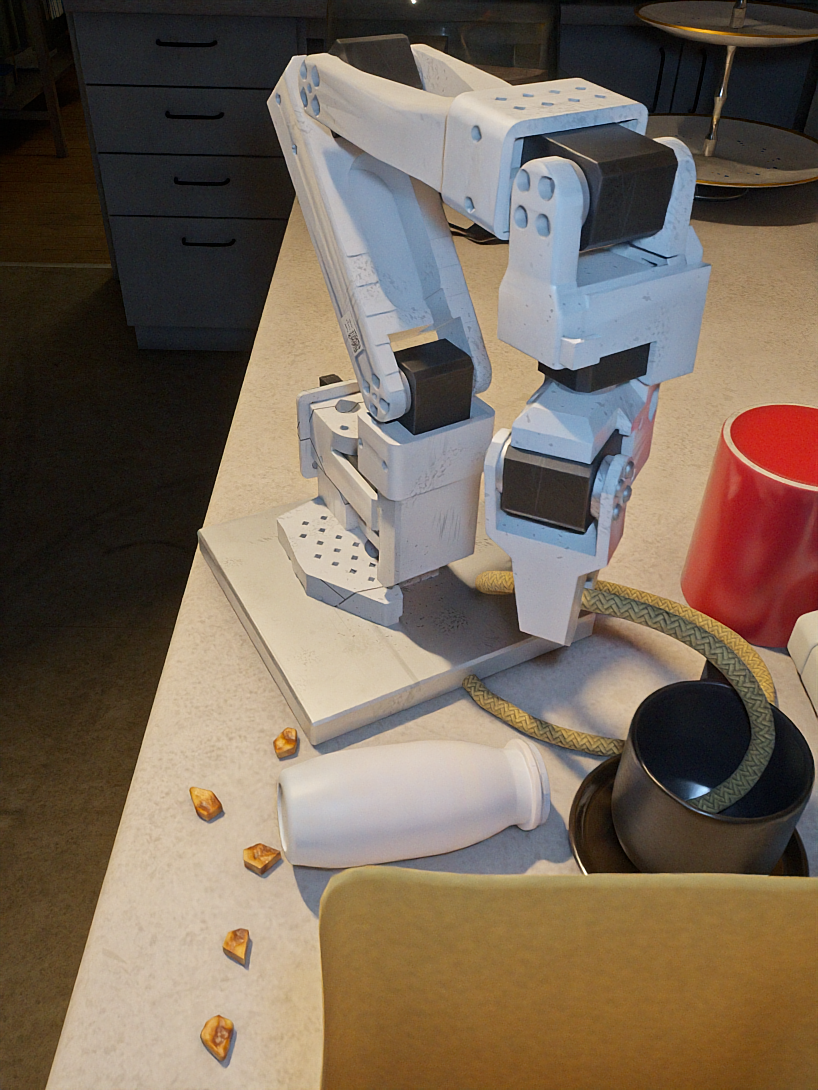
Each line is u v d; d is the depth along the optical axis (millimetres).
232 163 2241
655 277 272
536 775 361
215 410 2372
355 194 382
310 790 339
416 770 349
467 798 348
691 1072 232
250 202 2299
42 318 2765
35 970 1232
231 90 2139
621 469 280
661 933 191
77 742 1530
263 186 2275
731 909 185
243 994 326
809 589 442
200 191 2283
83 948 1257
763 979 203
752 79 2123
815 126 1127
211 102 2155
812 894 182
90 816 1420
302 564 462
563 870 367
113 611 1778
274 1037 315
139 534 1965
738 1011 212
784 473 421
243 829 378
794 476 419
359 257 363
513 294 273
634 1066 230
